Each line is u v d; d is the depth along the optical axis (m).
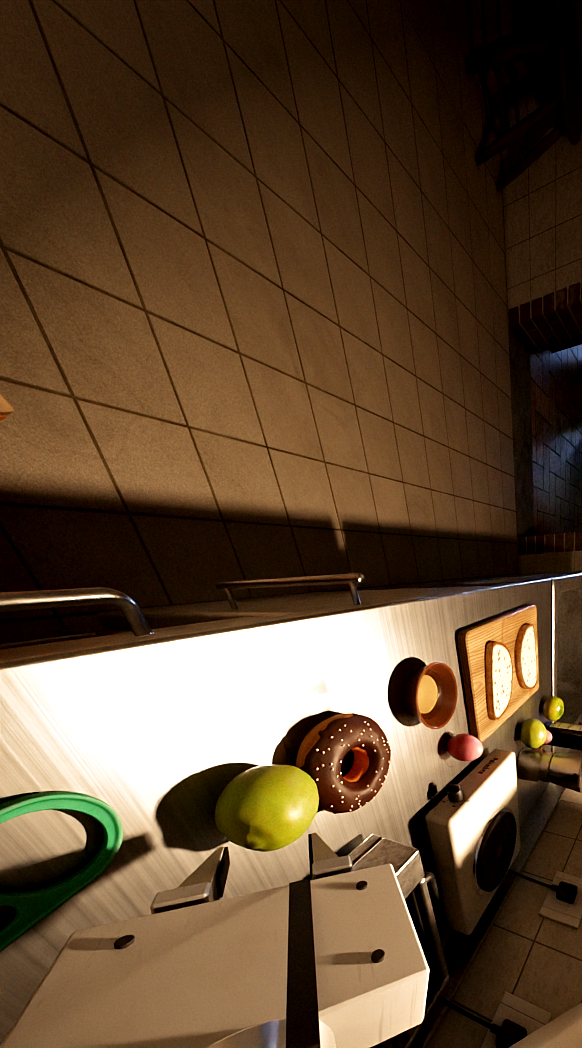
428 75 1.337
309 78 0.994
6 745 0.183
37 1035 0.115
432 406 1.611
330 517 1.245
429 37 1.317
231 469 0.965
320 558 1.234
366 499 1.367
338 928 0.170
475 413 1.907
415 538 1.638
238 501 0.990
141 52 0.724
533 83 1.557
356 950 0.161
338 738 0.325
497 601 0.639
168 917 0.161
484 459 2.048
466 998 0.583
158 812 0.243
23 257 0.640
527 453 2.521
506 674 0.645
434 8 1.318
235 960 0.148
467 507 1.968
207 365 0.888
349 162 1.125
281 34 0.925
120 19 0.695
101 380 0.740
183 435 0.867
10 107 0.607
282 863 0.333
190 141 0.804
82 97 0.669
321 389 1.153
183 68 0.778
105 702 0.213
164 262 0.796
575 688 1.621
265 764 0.305
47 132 0.642
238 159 0.883
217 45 0.821
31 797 0.187
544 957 0.637
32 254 0.646
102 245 0.715
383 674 0.414
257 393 0.993
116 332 0.748
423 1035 0.529
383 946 0.165
